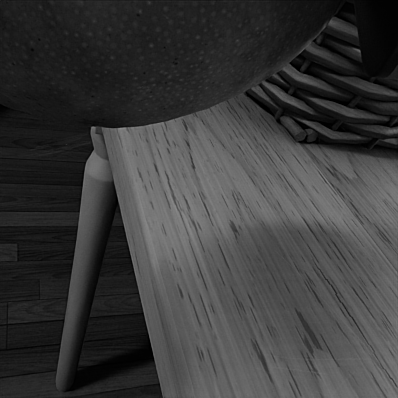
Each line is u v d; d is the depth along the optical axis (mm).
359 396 123
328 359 130
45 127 1476
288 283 150
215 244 154
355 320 145
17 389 818
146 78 53
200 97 61
